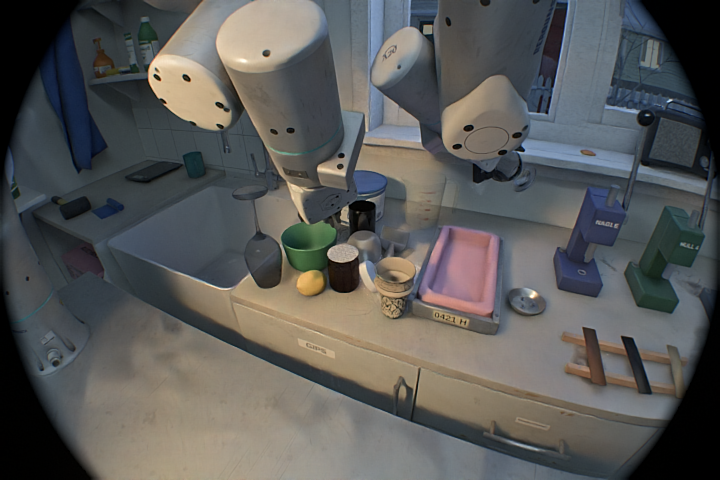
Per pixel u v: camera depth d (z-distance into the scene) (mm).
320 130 319
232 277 1266
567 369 504
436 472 377
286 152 336
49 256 1207
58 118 1135
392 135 988
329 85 288
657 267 633
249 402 464
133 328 585
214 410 450
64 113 1080
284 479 371
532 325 605
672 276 708
